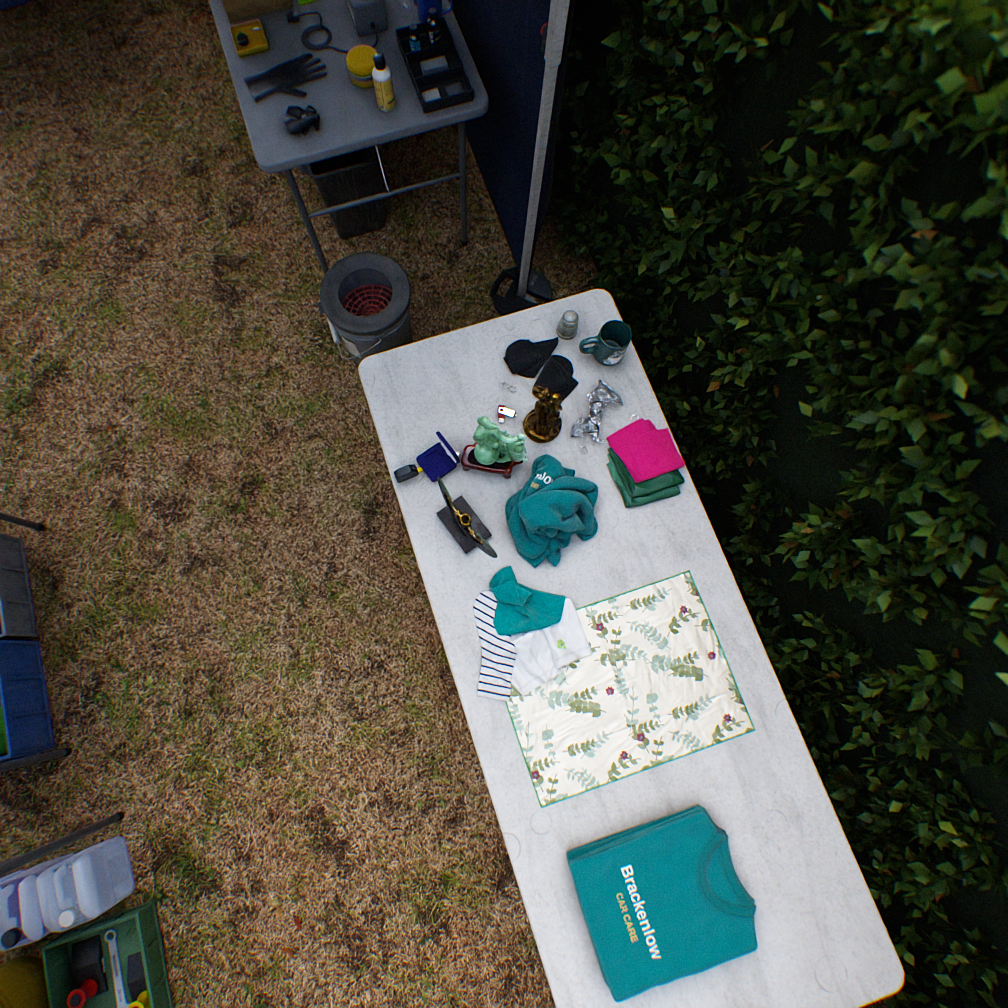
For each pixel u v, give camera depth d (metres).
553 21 1.414
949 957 1.478
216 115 2.778
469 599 1.518
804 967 1.328
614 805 1.406
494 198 2.556
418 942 1.988
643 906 1.308
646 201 1.715
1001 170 0.802
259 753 2.134
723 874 1.327
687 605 1.511
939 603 1.197
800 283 1.378
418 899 2.024
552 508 1.436
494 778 1.421
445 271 2.580
